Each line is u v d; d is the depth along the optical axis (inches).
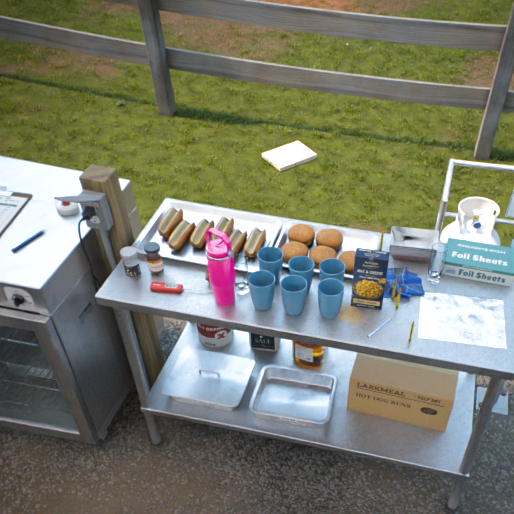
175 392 97.76
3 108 184.66
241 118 188.44
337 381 100.18
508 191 164.01
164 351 122.25
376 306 79.70
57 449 106.38
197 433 108.89
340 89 174.02
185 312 79.10
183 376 100.08
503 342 76.52
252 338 105.81
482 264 83.21
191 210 94.06
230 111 191.12
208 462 104.86
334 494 101.14
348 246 89.20
